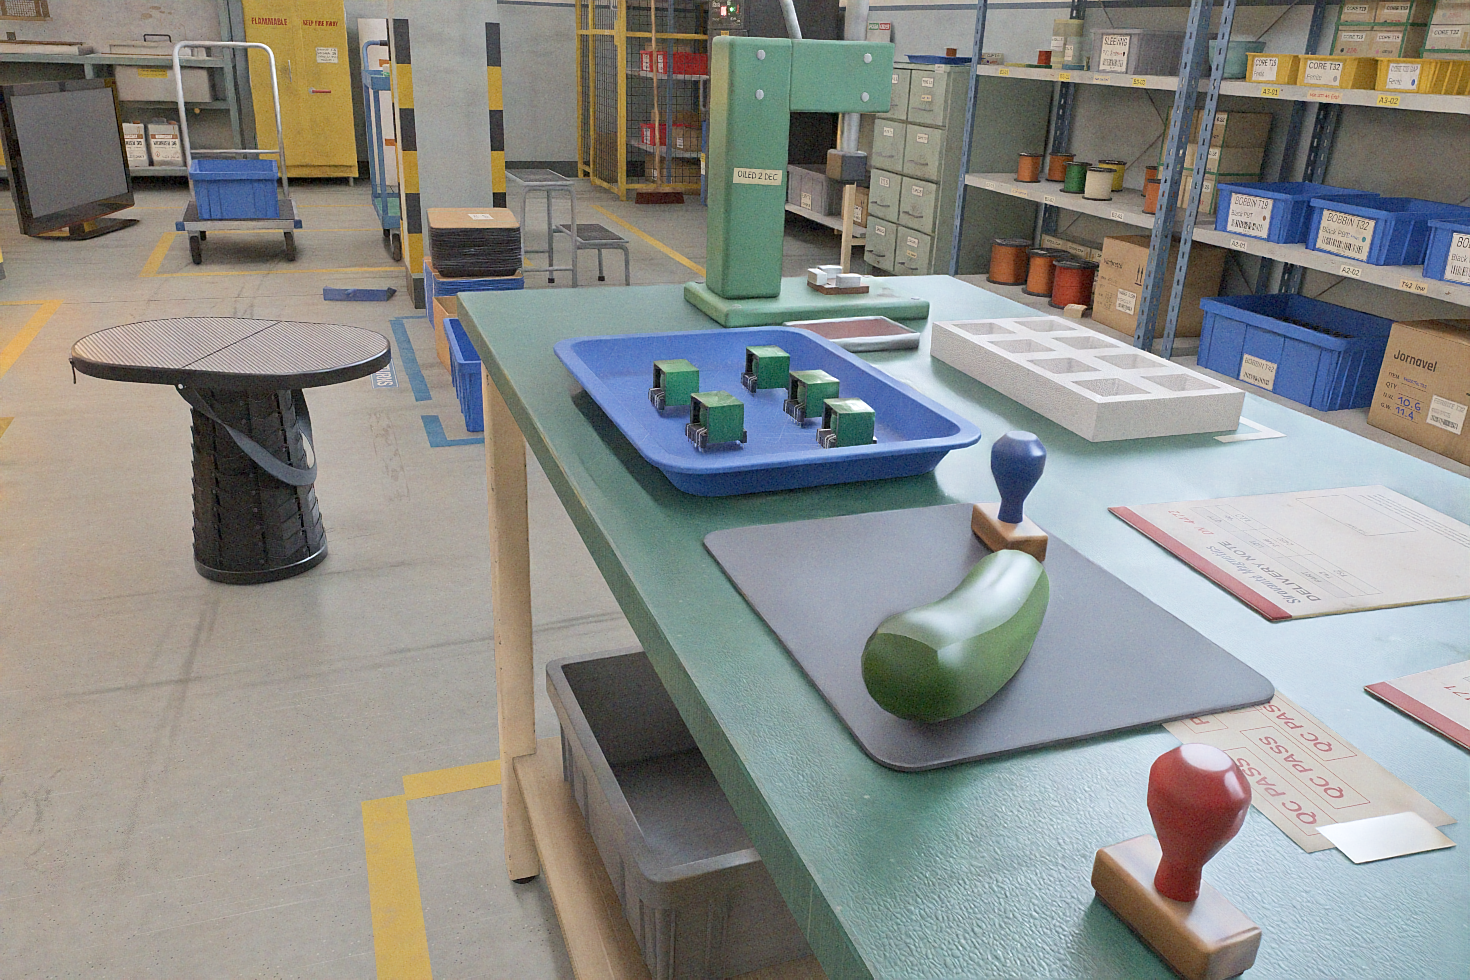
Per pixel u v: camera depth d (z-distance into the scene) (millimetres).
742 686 501
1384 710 502
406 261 4596
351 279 4879
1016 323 1046
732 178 1095
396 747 1738
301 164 7397
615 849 1146
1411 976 356
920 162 4681
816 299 1159
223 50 6876
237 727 1772
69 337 3848
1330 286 3419
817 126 6381
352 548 2389
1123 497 730
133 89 6882
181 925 1383
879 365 1007
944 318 1189
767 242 1131
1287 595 601
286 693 1866
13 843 1507
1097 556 643
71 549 2336
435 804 1615
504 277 3854
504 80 8132
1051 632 551
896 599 578
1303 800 438
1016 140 4616
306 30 7130
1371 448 841
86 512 2511
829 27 6200
